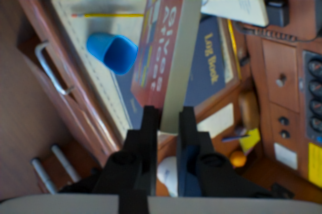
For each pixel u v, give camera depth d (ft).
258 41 2.868
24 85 4.656
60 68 2.296
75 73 2.028
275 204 0.270
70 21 1.975
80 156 5.114
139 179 0.377
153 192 0.426
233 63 3.014
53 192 4.472
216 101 3.072
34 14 1.843
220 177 0.344
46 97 4.927
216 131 3.238
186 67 0.482
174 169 2.792
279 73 2.897
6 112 4.642
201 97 2.820
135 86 0.935
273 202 0.273
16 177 5.115
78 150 5.242
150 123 0.444
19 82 4.596
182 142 0.405
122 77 2.269
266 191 0.339
